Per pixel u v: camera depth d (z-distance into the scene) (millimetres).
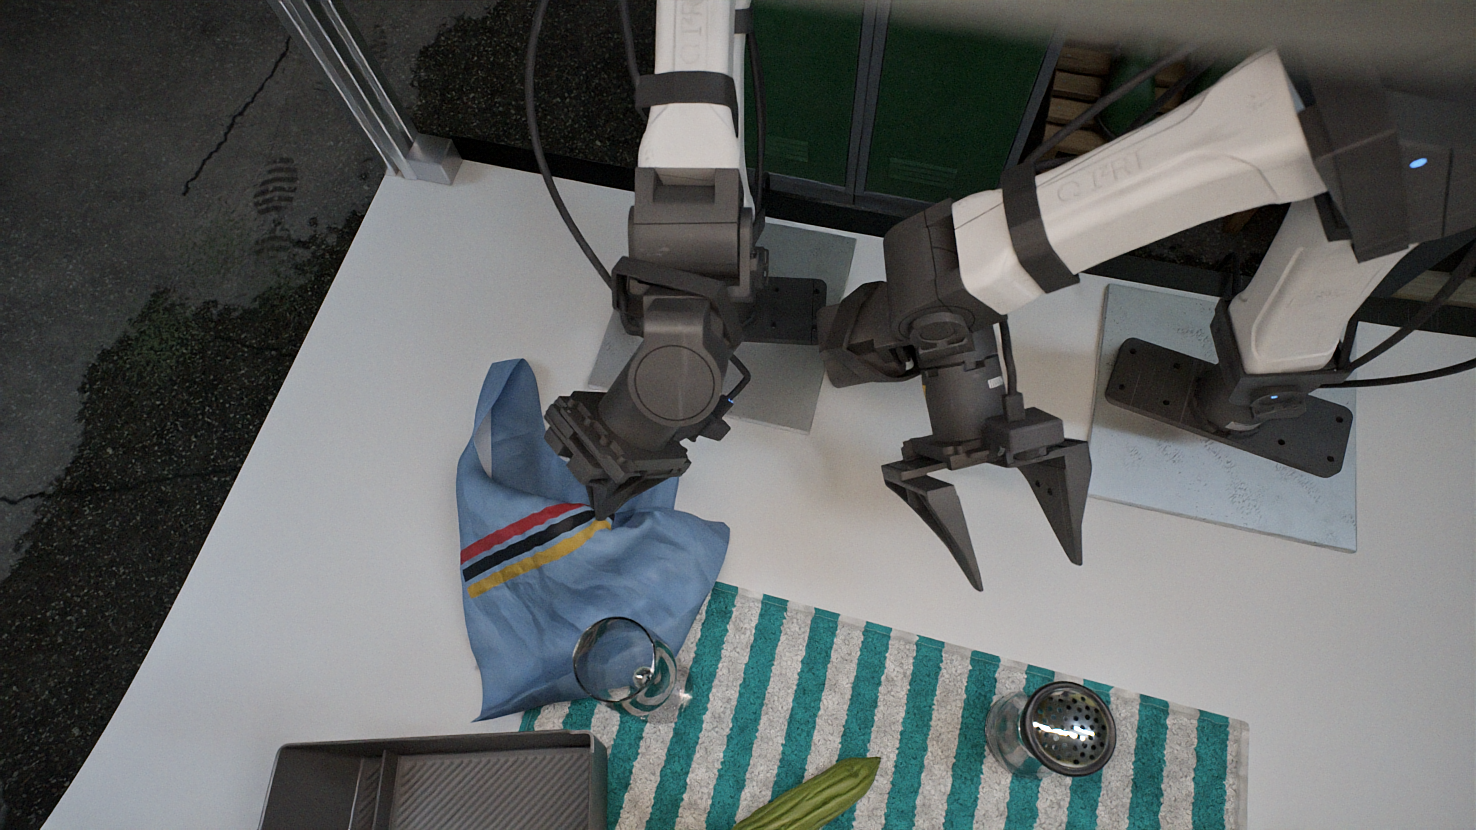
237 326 1898
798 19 1491
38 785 1568
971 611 759
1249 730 708
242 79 2164
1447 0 50
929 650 744
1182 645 739
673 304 532
